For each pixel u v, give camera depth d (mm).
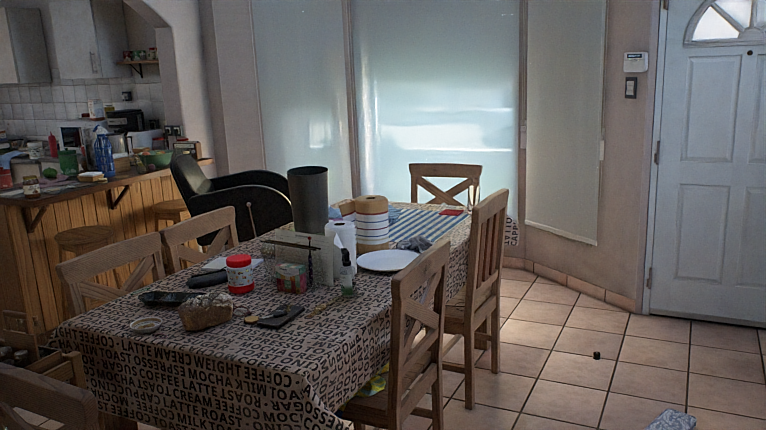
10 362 1874
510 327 3788
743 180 3477
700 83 3457
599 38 3770
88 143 4166
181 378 1931
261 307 2198
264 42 4827
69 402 1372
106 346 2056
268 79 4894
